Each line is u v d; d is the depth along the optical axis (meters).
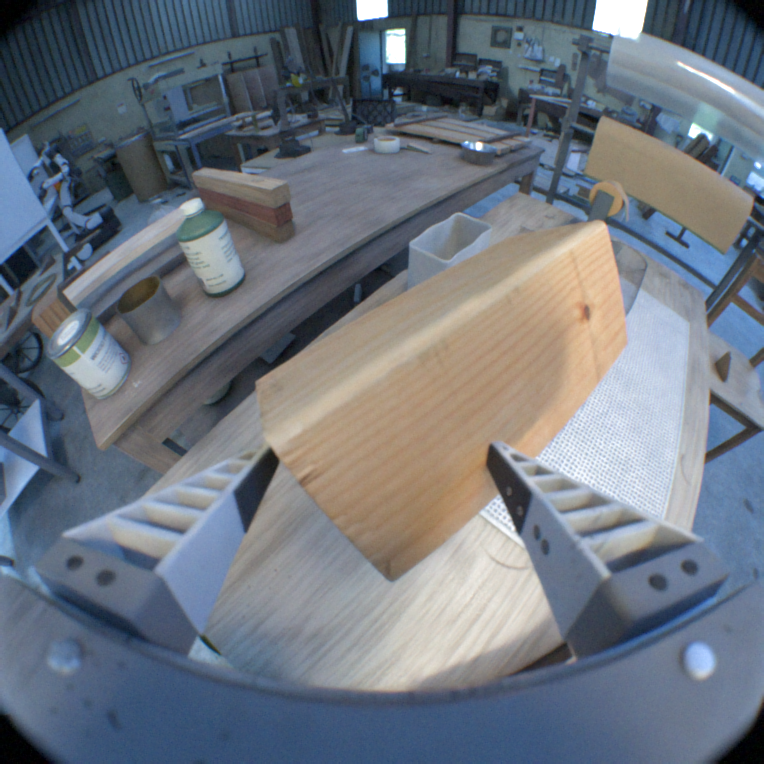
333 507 0.094
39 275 1.186
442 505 0.114
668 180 0.618
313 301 0.653
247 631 0.268
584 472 0.366
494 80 4.428
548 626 0.261
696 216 0.613
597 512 0.064
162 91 1.711
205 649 0.722
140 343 0.491
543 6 2.896
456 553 0.325
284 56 5.740
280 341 1.170
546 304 0.122
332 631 0.275
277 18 4.721
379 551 0.105
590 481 0.357
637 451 0.374
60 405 1.303
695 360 0.470
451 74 4.667
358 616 0.286
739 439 0.776
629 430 0.394
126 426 0.405
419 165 0.918
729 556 0.726
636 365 0.464
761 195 3.210
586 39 0.482
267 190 0.539
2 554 0.722
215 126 1.922
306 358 0.145
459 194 0.861
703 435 0.375
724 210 0.522
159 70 3.835
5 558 0.683
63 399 1.329
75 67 2.350
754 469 0.926
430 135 1.102
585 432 0.399
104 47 2.512
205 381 0.526
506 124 4.729
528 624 0.266
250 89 2.566
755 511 0.800
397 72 5.309
